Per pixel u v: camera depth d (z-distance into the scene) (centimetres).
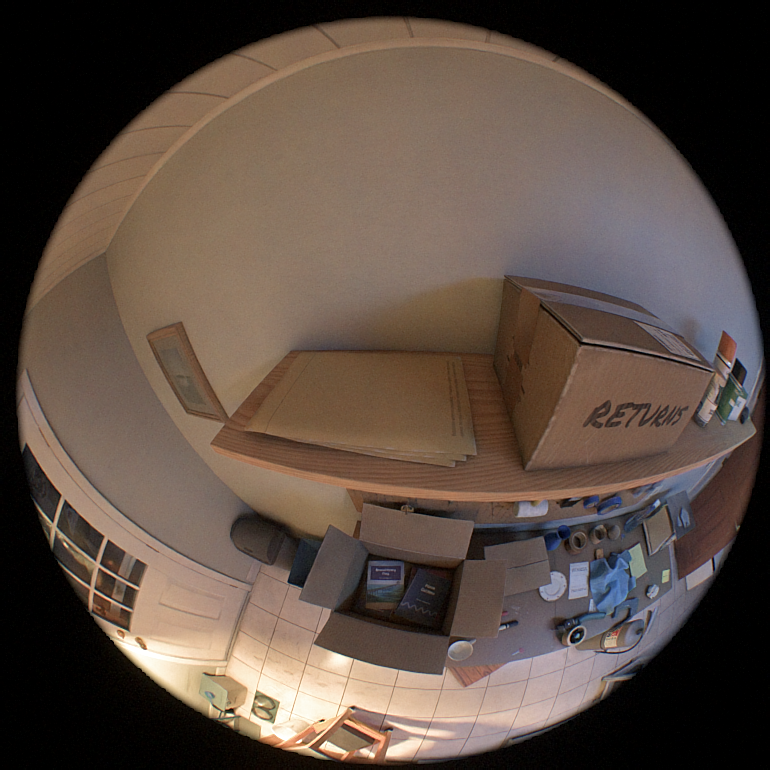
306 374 31.7
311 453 23.4
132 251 30.2
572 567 59.7
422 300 33.7
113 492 41.5
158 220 25.6
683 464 12.3
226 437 25.7
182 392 62.0
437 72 8.4
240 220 28.1
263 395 32.4
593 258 22.4
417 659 32.0
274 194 25.2
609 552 56.9
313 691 51.2
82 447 28.5
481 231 25.5
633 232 16.3
